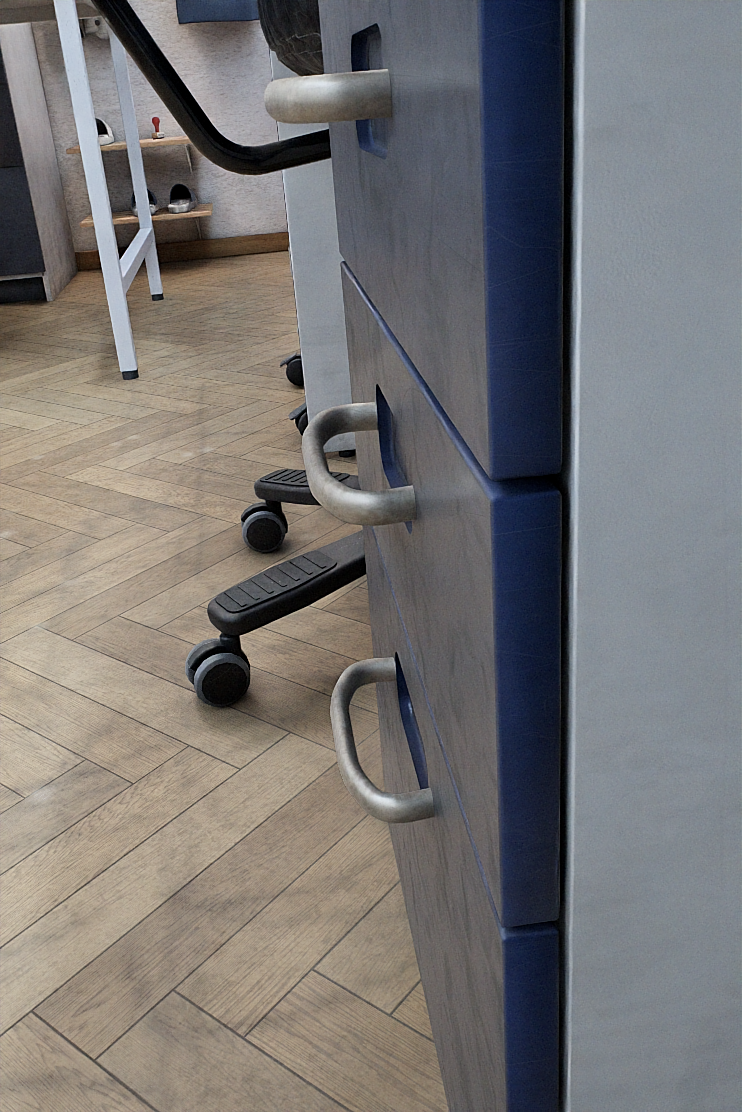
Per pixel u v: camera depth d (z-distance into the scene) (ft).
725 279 0.734
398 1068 2.128
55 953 2.490
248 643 3.812
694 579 0.835
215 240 12.719
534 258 0.719
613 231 0.711
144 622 4.030
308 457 1.387
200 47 11.873
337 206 1.820
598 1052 1.057
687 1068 1.084
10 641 3.972
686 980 1.028
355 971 2.368
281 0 2.744
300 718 3.333
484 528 0.829
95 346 8.677
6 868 2.783
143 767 3.155
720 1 0.658
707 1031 1.064
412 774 1.686
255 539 4.486
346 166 1.581
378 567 1.863
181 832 2.863
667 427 0.777
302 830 2.831
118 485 5.491
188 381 7.374
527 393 0.759
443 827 1.347
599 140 0.685
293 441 5.941
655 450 0.783
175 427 6.373
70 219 12.479
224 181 12.504
